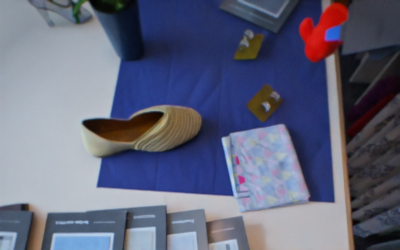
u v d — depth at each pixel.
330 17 0.342
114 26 0.397
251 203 0.397
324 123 0.436
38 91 0.453
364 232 1.231
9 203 0.399
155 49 0.476
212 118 0.438
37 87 0.455
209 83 0.456
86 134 0.369
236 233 0.371
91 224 0.378
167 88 0.453
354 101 1.529
